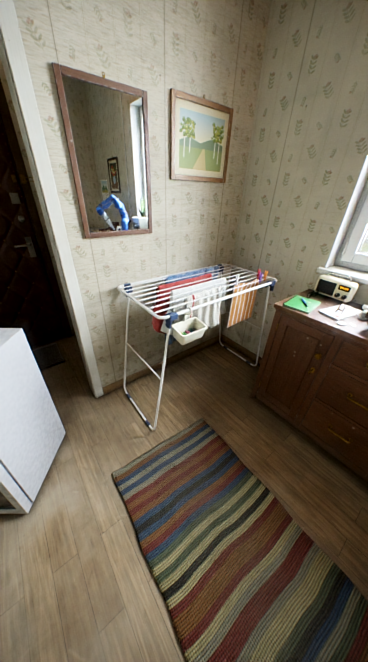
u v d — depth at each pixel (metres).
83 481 1.265
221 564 0.988
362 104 1.124
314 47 1.202
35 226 1.906
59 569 0.968
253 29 1.295
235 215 1.852
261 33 1.332
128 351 1.787
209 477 1.292
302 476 1.312
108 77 1.004
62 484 1.250
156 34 1.040
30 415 1.129
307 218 1.477
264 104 1.476
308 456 1.415
